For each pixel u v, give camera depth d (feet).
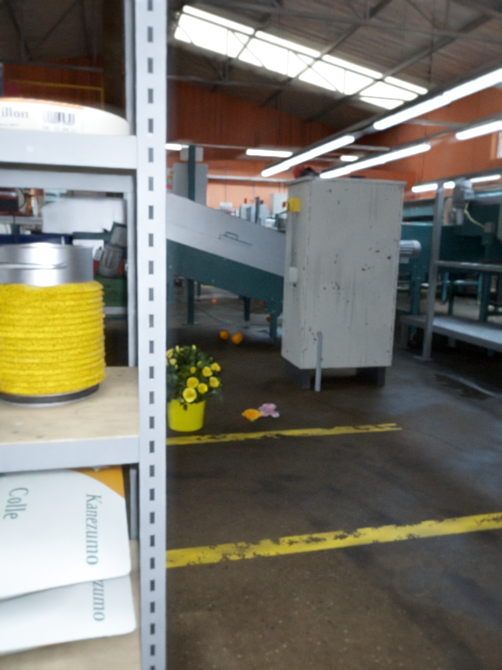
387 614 3.990
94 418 2.885
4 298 2.903
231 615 3.934
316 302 9.656
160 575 2.803
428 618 3.959
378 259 9.804
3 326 2.964
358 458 6.839
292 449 7.073
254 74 52.262
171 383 7.332
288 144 63.213
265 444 7.219
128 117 3.754
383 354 10.160
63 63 56.109
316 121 63.158
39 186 3.685
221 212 13.085
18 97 7.765
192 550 4.733
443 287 23.936
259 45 45.389
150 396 2.627
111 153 2.405
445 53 39.315
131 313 3.988
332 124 63.190
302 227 9.556
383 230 9.731
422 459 6.863
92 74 56.943
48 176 3.688
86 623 3.017
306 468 6.497
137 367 4.021
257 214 36.881
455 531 5.164
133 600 3.569
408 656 3.591
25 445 2.532
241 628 3.806
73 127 2.629
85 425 2.776
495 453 7.126
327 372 11.243
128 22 3.652
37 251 2.916
